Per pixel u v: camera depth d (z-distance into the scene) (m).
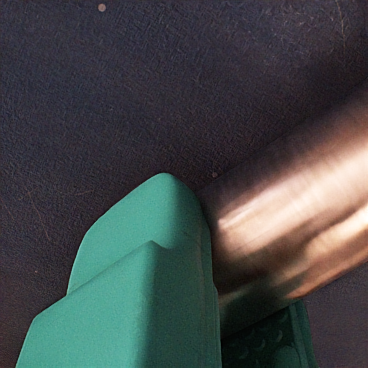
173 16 0.074
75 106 0.083
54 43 0.076
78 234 0.100
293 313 0.081
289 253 0.066
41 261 0.105
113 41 0.076
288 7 0.073
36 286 0.110
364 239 0.064
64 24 0.074
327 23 0.074
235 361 0.080
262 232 0.068
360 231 0.063
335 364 0.133
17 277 0.108
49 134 0.086
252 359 0.077
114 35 0.076
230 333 0.079
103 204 0.095
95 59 0.078
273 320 0.081
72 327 0.052
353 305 0.116
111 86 0.081
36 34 0.075
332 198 0.063
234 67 0.079
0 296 0.112
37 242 0.101
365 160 0.061
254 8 0.073
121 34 0.075
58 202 0.095
